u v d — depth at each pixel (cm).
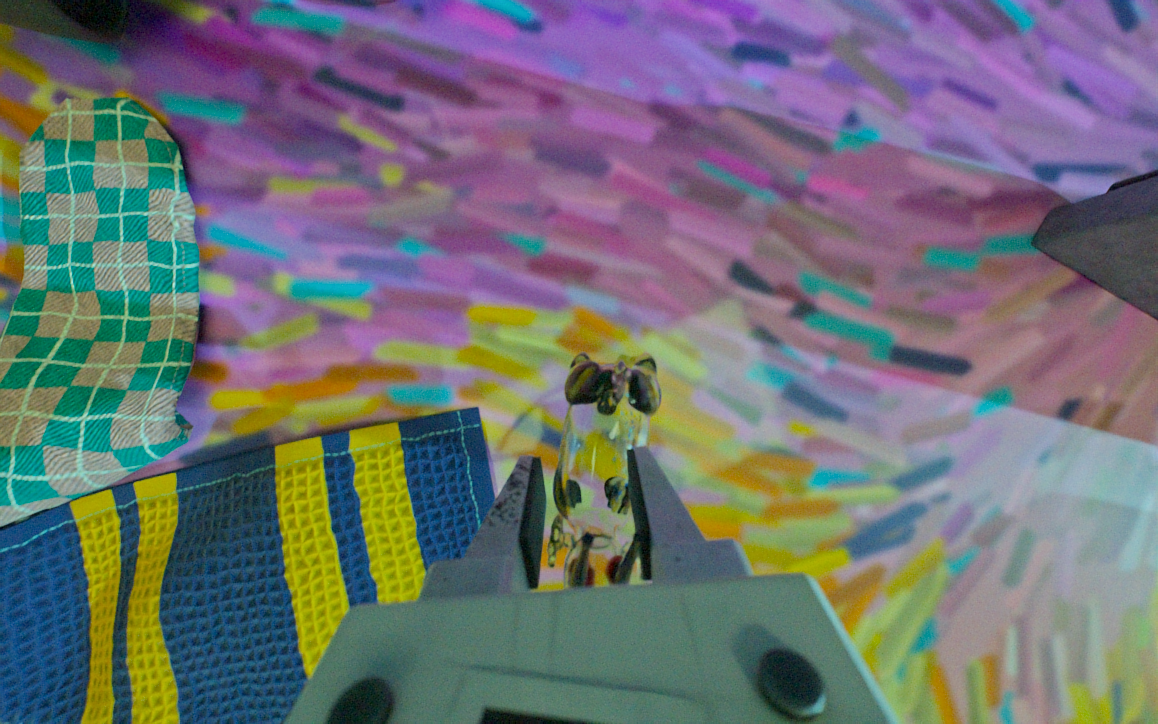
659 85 18.2
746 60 18.2
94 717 16.7
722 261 18.3
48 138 17.3
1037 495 18.5
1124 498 18.5
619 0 18.2
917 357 18.4
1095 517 18.5
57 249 17.3
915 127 18.3
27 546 16.7
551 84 18.2
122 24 17.3
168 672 16.3
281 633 15.9
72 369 16.4
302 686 16.0
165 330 17.3
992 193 18.4
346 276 18.2
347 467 16.7
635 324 18.3
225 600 16.1
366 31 18.1
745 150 18.3
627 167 18.3
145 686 16.4
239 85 18.1
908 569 18.5
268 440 18.3
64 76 18.1
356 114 18.2
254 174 18.2
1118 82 18.3
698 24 18.2
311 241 18.2
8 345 16.4
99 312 17.3
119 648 16.7
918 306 18.4
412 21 18.1
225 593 16.1
